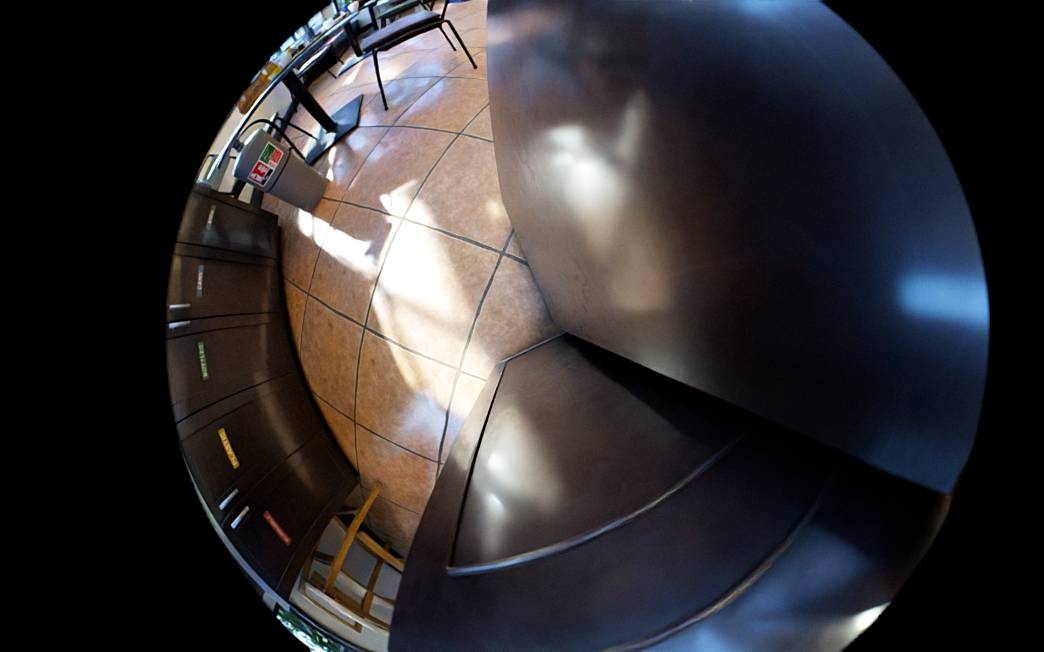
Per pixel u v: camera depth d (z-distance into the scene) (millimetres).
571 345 477
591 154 98
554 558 67
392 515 628
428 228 613
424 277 631
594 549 68
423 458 675
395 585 383
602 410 185
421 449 671
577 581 53
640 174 77
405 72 354
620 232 116
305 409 396
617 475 109
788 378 52
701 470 85
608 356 313
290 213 322
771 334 55
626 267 130
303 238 404
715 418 115
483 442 204
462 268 665
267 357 239
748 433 90
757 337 61
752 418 95
